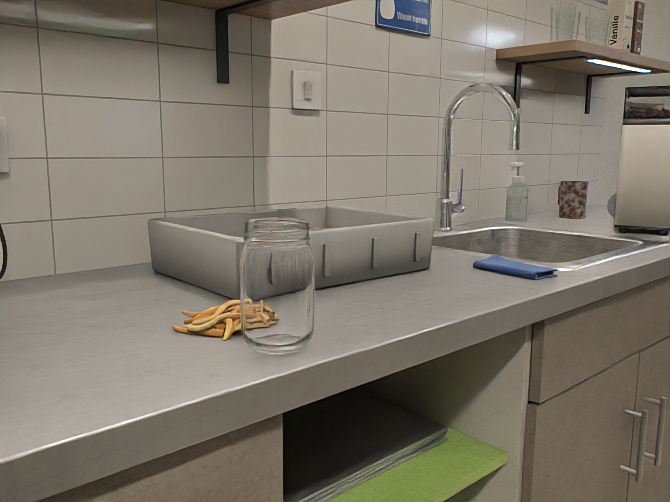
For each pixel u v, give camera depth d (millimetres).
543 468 1021
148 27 1078
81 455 461
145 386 552
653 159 1505
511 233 1659
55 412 498
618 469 1245
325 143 1387
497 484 1036
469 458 992
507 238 1661
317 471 904
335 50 1372
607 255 1224
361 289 930
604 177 2380
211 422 536
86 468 464
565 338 1015
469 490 1082
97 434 467
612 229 1632
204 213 1200
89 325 737
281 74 1282
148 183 1114
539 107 1979
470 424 1064
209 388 548
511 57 1746
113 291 908
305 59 1319
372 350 666
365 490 897
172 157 1140
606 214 1997
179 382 562
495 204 1880
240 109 1225
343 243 938
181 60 1127
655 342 1297
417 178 1617
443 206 1543
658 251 1290
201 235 895
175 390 543
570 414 1064
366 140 1473
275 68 1269
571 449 1084
